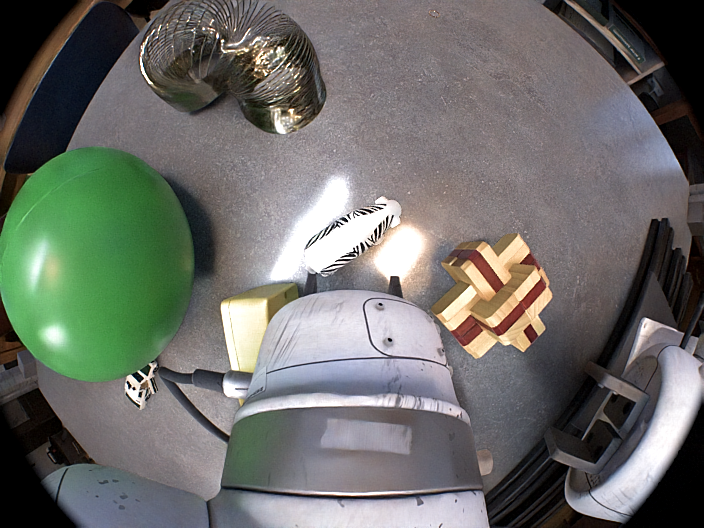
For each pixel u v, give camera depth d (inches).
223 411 8.69
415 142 7.92
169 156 8.24
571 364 8.08
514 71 7.55
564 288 7.95
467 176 7.91
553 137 7.65
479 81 7.67
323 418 2.04
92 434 9.42
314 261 6.58
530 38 7.35
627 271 7.75
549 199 7.81
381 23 7.66
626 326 7.31
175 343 8.62
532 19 7.23
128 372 4.79
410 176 7.99
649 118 7.08
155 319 4.84
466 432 2.30
